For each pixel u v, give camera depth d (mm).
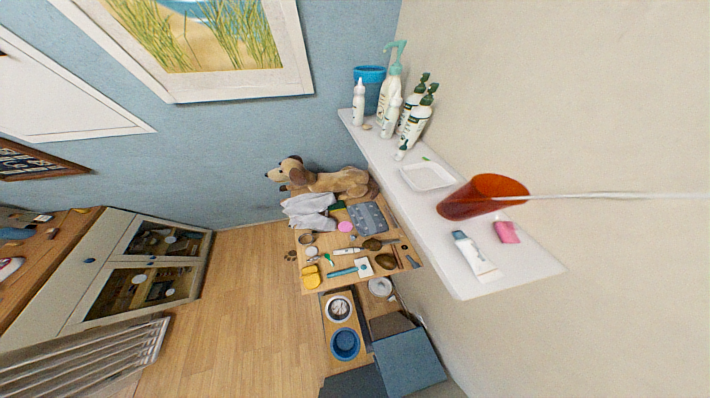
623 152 151
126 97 411
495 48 220
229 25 328
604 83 150
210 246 1392
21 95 363
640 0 126
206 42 343
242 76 413
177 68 373
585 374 230
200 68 381
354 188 738
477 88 257
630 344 182
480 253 207
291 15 328
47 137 456
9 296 532
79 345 683
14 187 595
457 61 275
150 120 474
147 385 882
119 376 783
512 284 200
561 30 165
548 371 280
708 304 134
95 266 703
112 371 765
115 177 648
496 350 386
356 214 744
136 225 890
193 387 878
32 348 646
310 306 1117
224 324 1053
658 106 131
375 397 705
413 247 676
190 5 295
